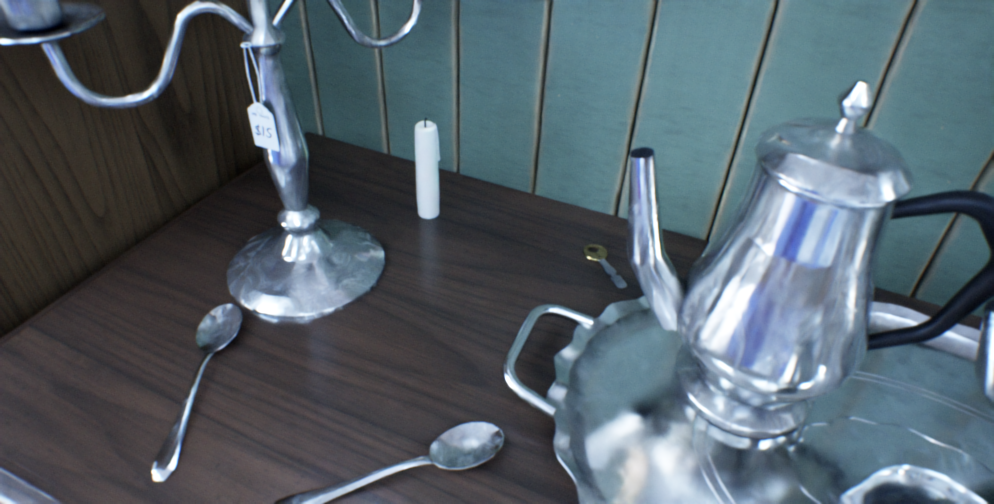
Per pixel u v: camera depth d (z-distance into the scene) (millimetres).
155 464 391
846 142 319
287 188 484
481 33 580
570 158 611
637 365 464
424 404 435
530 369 462
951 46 427
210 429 415
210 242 573
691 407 435
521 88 592
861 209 313
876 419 428
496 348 477
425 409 432
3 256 496
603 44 536
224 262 551
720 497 381
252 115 448
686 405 436
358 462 399
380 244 567
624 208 615
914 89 451
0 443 401
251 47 417
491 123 628
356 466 397
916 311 520
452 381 451
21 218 501
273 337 482
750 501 379
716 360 380
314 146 716
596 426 420
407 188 652
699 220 587
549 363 467
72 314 496
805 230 328
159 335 481
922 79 445
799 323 348
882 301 529
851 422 426
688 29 499
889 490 310
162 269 542
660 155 569
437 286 532
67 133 517
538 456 405
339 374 455
